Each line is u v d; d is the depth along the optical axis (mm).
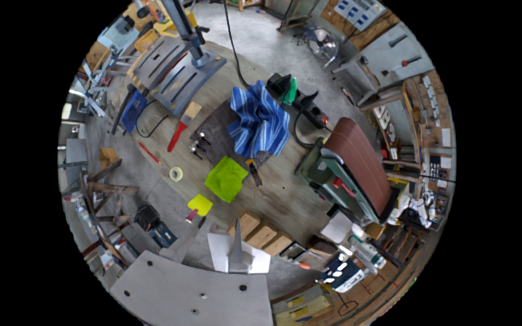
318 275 1524
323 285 1347
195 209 344
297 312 929
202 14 1073
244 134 379
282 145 451
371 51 667
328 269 497
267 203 469
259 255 635
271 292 1486
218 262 623
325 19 790
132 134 409
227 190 442
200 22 1102
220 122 439
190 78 395
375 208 240
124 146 1168
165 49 203
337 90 1324
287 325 660
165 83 380
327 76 1304
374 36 438
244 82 430
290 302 1274
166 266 60
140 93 375
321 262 519
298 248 495
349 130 220
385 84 849
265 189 465
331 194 339
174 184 441
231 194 446
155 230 1070
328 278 421
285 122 376
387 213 217
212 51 414
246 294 52
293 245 472
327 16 710
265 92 359
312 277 1515
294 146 462
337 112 1340
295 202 476
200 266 1354
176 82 384
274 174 464
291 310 1042
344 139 221
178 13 109
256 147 371
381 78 849
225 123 440
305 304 1052
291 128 458
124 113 375
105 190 654
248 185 460
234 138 444
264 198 467
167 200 1269
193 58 351
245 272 80
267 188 465
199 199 414
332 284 534
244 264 89
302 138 463
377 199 238
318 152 448
